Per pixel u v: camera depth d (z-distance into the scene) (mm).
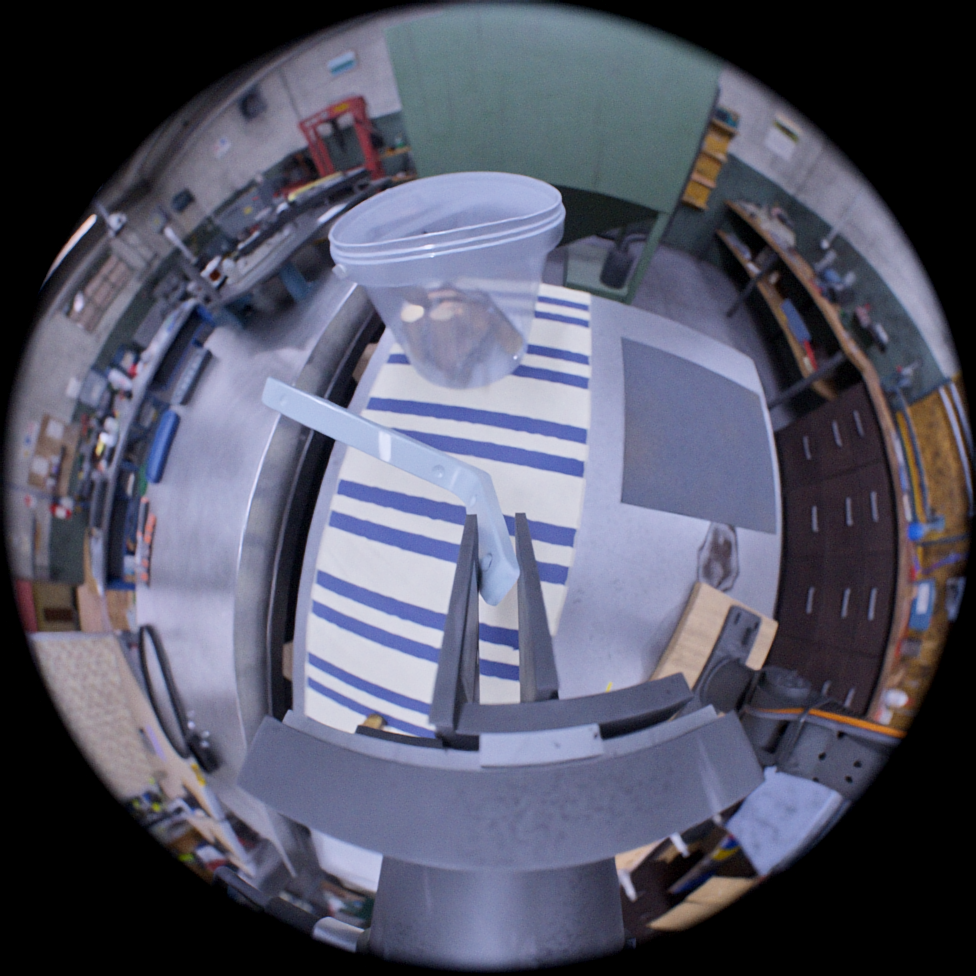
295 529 287
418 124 261
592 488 264
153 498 299
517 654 224
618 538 250
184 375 360
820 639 438
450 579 249
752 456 255
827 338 665
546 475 269
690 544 241
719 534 240
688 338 309
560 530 255
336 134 657
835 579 469
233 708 195
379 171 1225
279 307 380
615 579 240
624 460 266
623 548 247
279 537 259
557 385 293
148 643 211
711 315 1372
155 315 1212
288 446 255
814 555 648
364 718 212
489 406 291
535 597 62
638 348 301
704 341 308
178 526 275
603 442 275
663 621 224
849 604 339
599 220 575
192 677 203
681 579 233
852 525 426
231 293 276
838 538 505
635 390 285
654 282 1459
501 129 284
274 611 246
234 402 322
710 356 300
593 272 883
